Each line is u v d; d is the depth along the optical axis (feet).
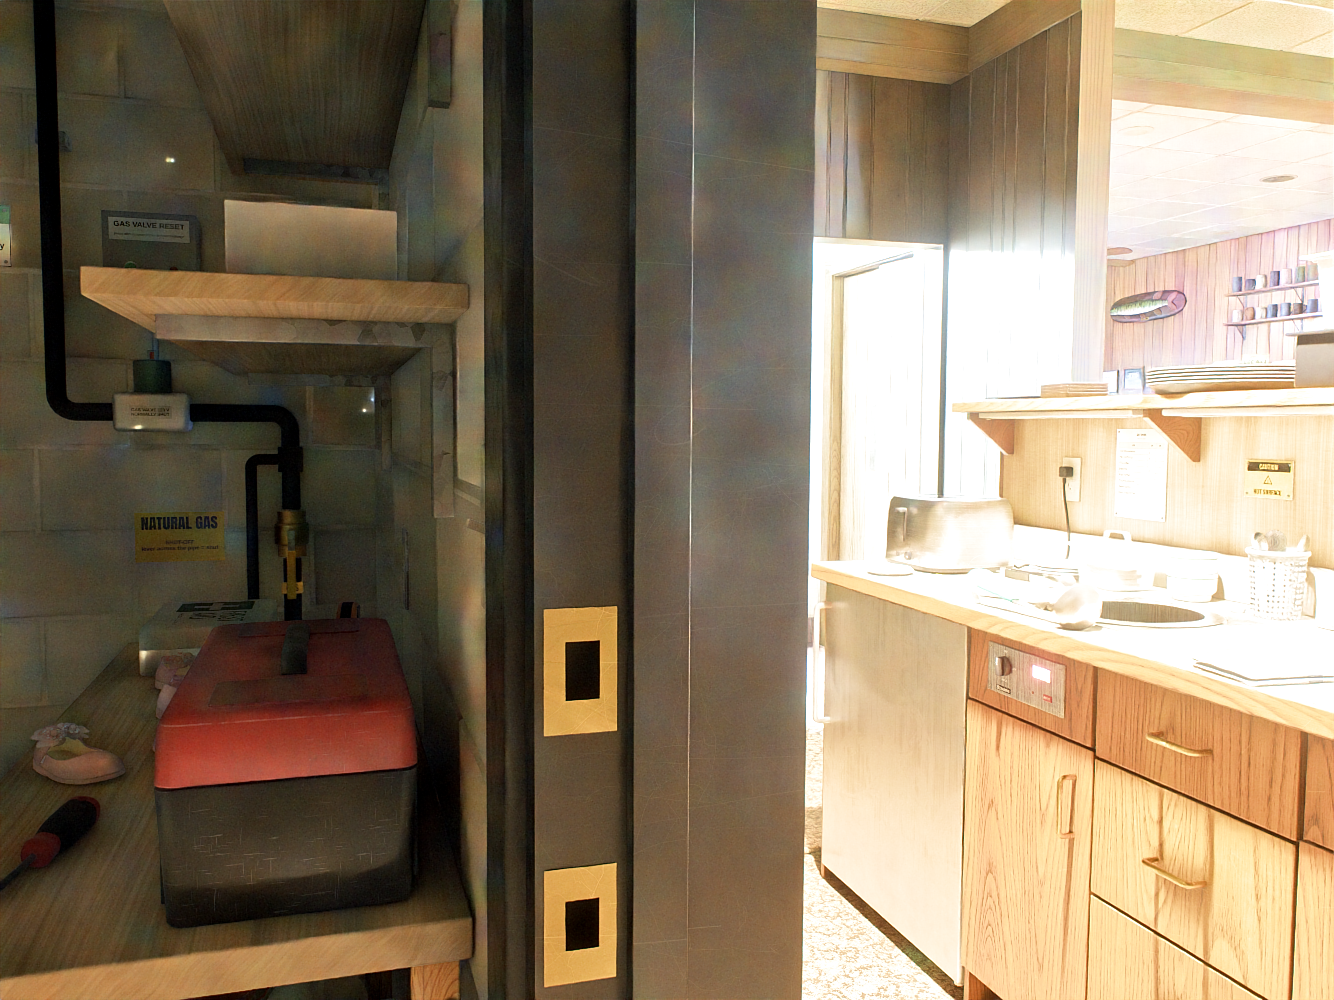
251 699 2.785
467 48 2.710
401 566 5.628
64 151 8.044
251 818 2.711
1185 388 7.350
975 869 7.412
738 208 1.898
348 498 8.833
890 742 8.569
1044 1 13.921
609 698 1.884
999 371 15.013
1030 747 6.806
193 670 3.152
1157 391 7.674
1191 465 7.991
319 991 5.205
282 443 8.353
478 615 2.659
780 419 1.949
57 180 7.780
